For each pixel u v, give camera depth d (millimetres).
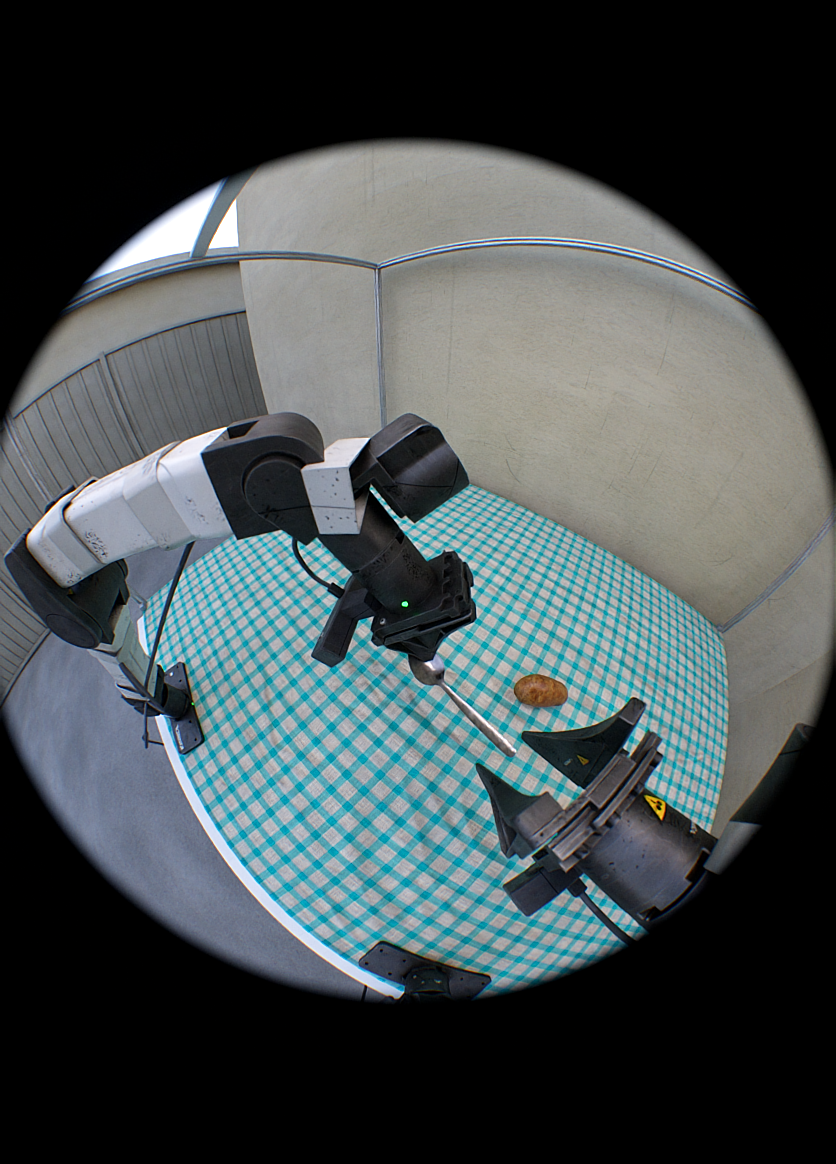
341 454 123
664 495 449
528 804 70
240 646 424
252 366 2037
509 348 493
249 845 183
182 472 84
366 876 177
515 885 73
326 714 352
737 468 245
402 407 860
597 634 437
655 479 448
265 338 987
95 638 99
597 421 478
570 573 556
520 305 383
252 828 205
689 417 290
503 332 467
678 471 385
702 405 246
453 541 632
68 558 67
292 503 117
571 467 613
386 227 318
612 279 196
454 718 350
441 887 165
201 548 1812
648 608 470
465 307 463
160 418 1530
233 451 89
